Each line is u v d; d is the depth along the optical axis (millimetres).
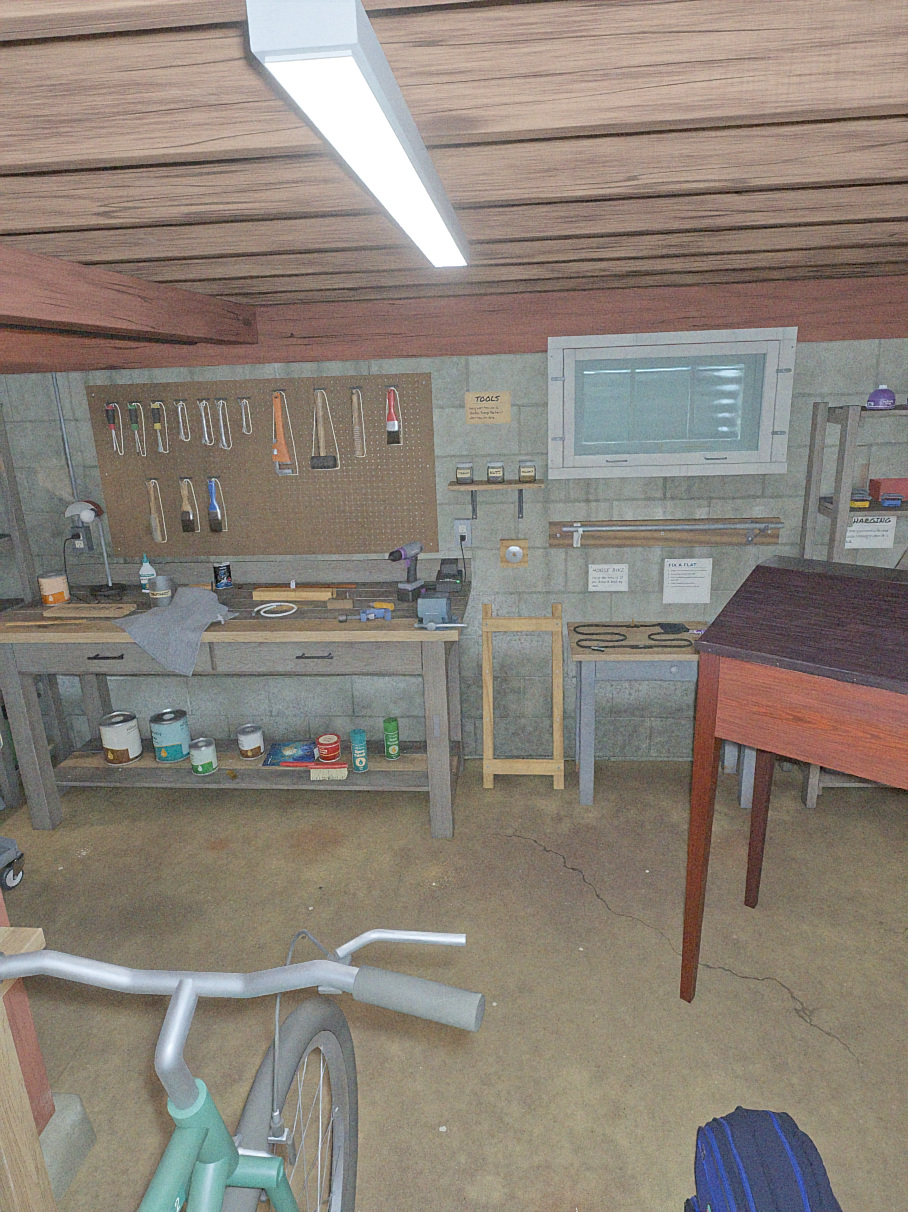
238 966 2389
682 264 2476
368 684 3555
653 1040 2070
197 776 3200
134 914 2644
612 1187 1702
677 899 2617
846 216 1688
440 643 2772
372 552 3338
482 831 3049
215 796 3384
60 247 1854
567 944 2430
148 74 1005
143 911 2657
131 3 629
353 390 3103
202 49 991
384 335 3092
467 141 1027
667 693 3438
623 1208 1658
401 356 3110
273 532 3351
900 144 1297
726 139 1317
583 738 3116
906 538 3149
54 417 3312
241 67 993
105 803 3360
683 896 2630
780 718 1803
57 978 2368
